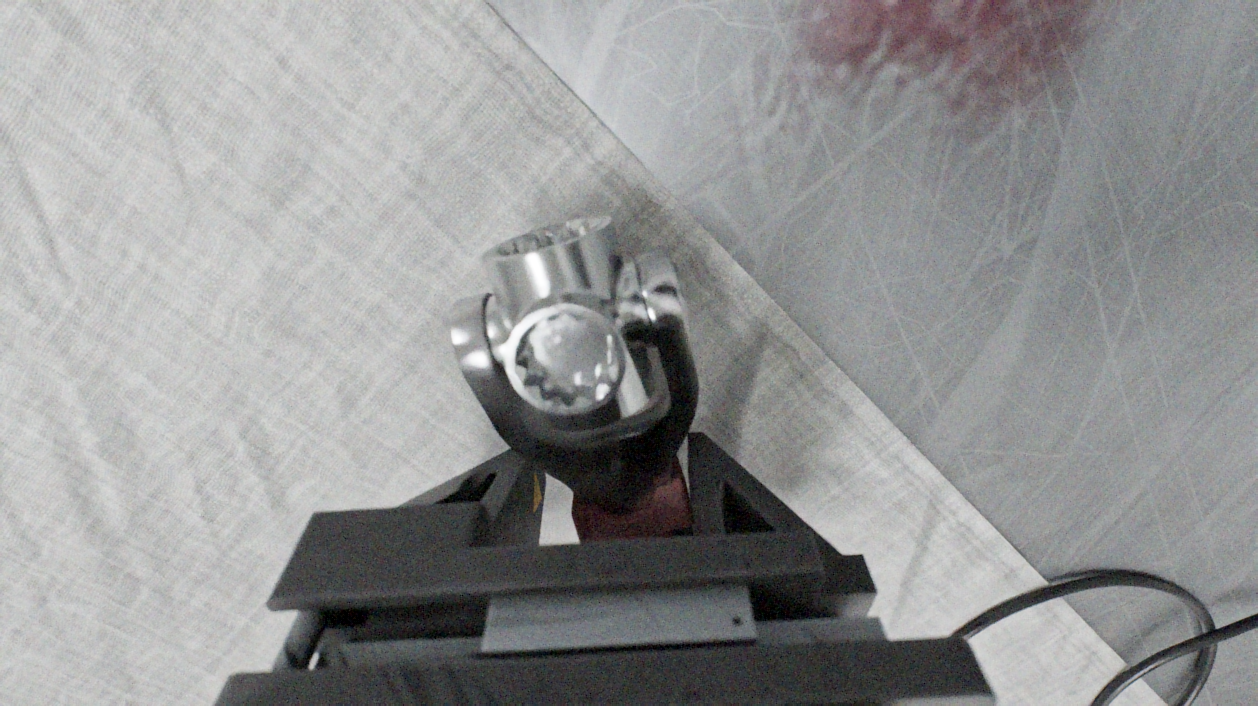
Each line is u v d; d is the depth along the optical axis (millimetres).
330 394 144
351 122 117
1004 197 130
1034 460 163
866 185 128
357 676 73
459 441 151
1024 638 194
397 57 113
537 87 116
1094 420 158
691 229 130
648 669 71
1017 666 200
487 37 112
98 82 113
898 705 68
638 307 105
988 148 125
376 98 116
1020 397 153
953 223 132
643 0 111
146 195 122
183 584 169
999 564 178
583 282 99
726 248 133
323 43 111
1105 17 115
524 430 119
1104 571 183
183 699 190
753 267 135
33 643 177
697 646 77
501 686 70
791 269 136
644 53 115
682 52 115
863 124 122
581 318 94
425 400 146
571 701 68
